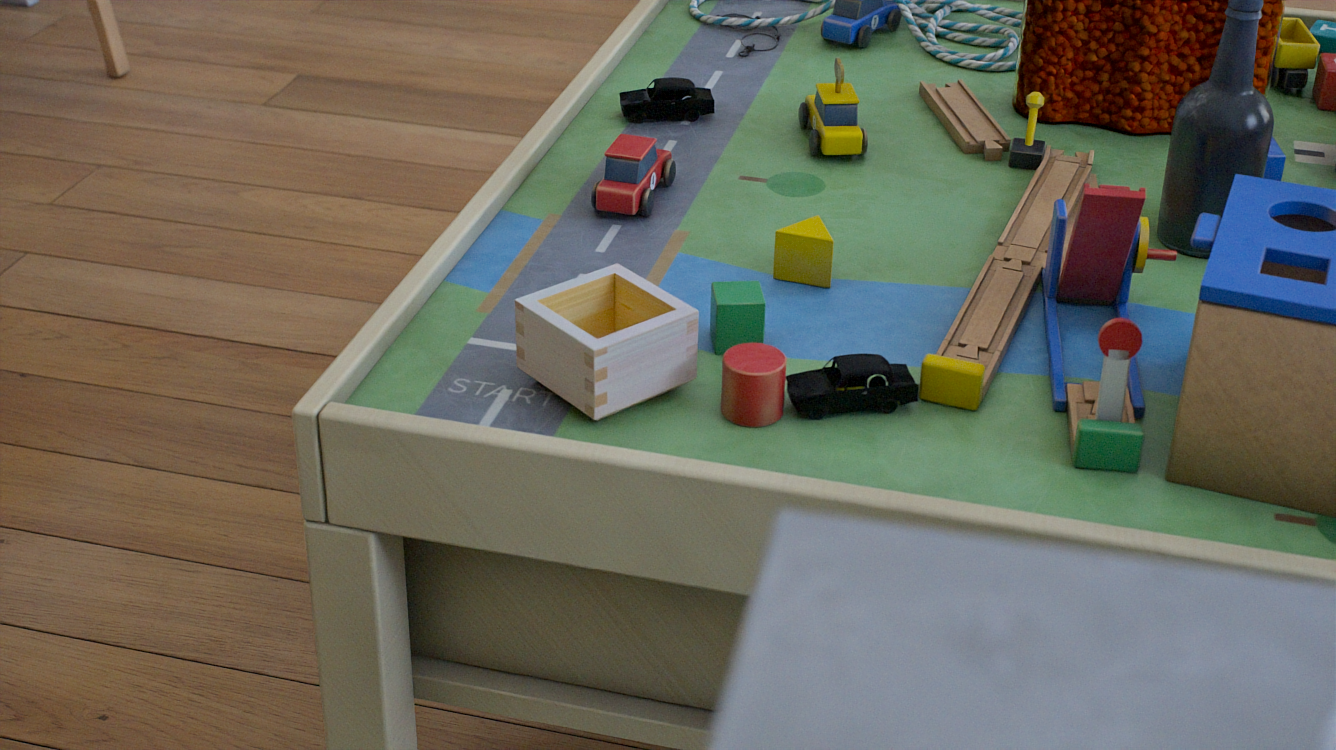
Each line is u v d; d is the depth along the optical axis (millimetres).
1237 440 1078
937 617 426
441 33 3076
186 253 2349
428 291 1298
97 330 2171
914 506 1054
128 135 2679
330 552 1186
